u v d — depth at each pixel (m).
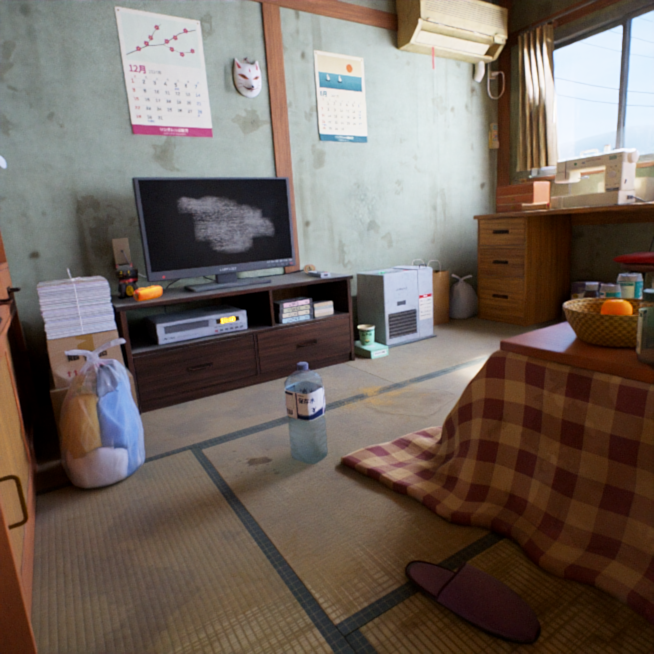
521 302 2.874
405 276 2.604
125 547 1.063
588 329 1.074
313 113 2.576
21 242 1.943
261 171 2.462
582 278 3.034
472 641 0.768
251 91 2.330
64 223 2.016
